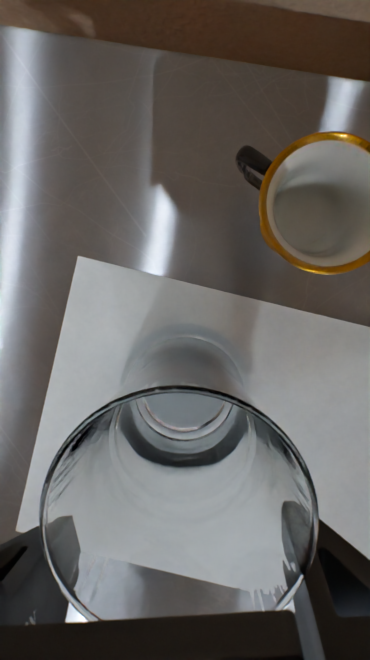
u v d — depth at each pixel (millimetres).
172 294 255
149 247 254
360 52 345
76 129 249
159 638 76
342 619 100
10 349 259
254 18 323
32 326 258
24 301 257
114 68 247
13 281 256
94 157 250
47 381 260
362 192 201
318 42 340
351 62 361
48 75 247
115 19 352
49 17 364
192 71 246
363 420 259
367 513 263
